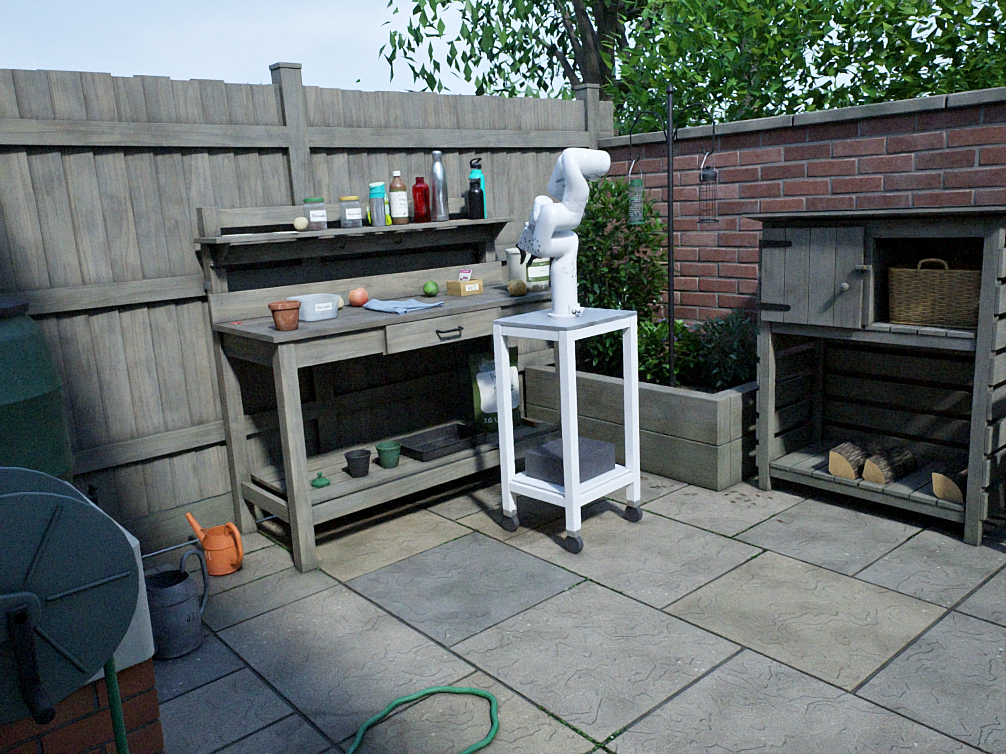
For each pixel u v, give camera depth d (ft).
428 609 8.596
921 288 9.570
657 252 14.137
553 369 13.748
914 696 6.799
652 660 7.461
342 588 9.178
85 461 9.717
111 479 10.001
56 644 3.947
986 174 10.180
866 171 11.246
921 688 6.900
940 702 6.713
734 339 13.284
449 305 10.787
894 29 12.567
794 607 8.266
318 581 9.380
